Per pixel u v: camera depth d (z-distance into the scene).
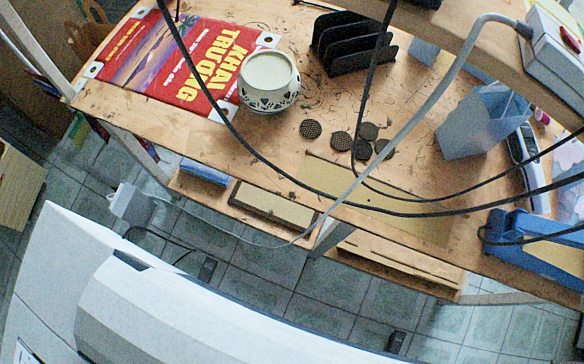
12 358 0.288
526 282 0.472
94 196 1.377
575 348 1.095
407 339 1.202
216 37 0.635
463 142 0.482
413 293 1.273
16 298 0.326
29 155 1.441
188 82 0.592
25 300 0.327
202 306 0.348
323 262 1.316
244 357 0.305
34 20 0.924
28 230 1.293
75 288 0.343
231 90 0.586
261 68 0.516
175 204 1.380
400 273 1.110
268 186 0.526
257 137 0.555
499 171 0.550
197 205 1.382
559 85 0.144
